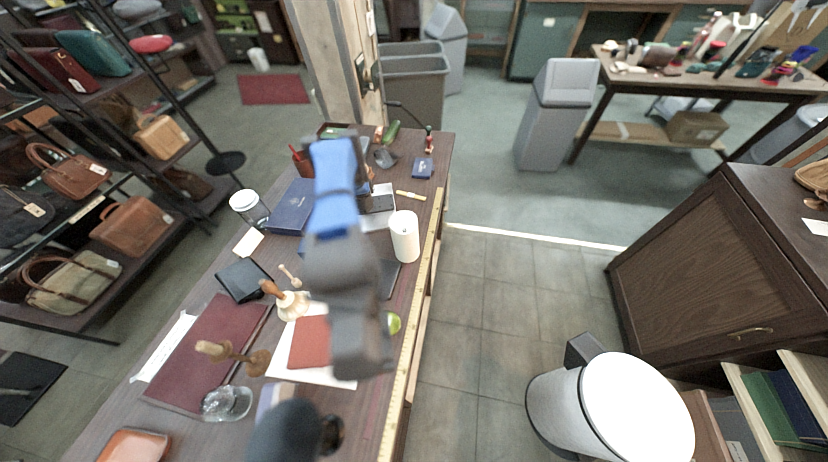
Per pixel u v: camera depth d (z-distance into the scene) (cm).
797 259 74.2
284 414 32.6
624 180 219.5
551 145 206.0
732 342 87.5
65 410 131.9
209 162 250.5
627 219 194.2
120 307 164.7
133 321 158.9
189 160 256.3
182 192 190.5
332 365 26.0
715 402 98.7
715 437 95.7
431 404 128.4
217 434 51.5
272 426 31.9
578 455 110.2
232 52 386.8
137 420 53.3
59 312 131.4
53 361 146.3
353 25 106.0
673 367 110.0
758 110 277.4
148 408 54.5
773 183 90.7
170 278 176.3
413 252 70.3
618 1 250.7
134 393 56.3
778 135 153.1
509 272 170.8
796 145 105.3
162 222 167.4
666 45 190.6
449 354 141.9
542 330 148.0
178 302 165.5
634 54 194.6
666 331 114.4
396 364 58.1
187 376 56.8
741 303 87.2
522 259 176.5
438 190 91.1
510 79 334.4
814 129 100.5
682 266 111.1
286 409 32.9
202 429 52.1
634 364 84.2
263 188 228.2
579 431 85.2
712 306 96.4
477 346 143.9
